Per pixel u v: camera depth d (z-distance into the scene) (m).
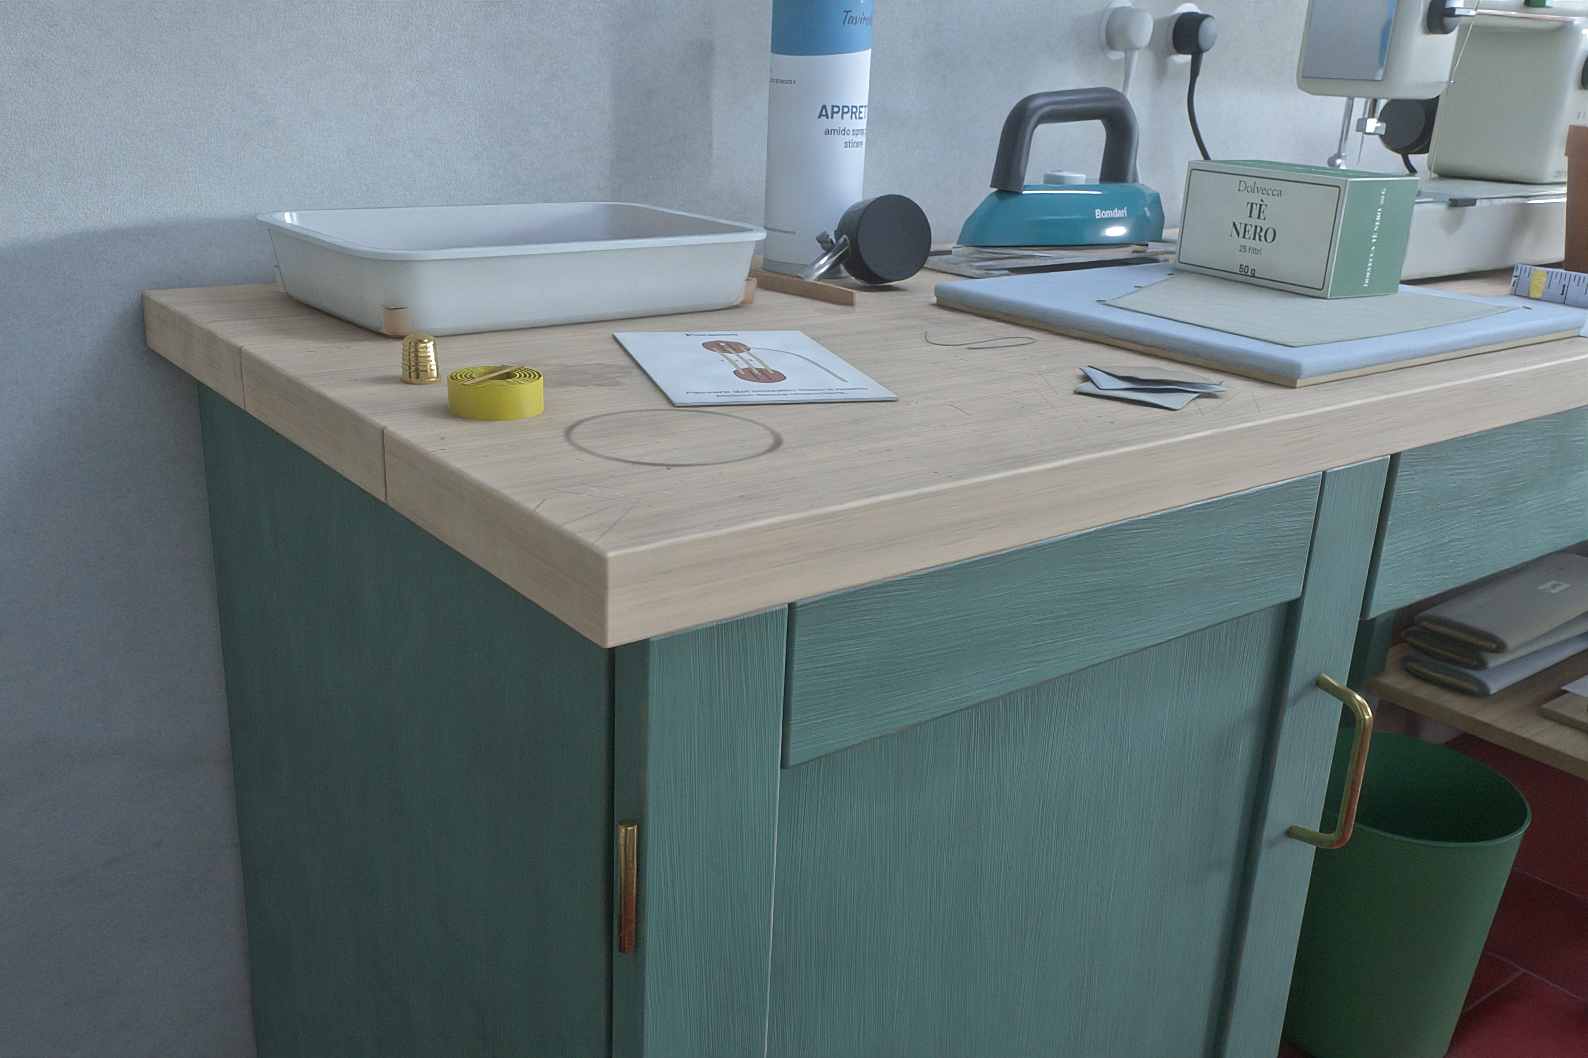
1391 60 0.995
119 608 0.829
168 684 0.860
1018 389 0.649
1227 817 0.731
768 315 0.800
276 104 0.802
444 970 0.640
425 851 0.634
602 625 0.426
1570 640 1.769
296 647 0.735
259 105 0.797
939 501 0.501
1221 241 0.907
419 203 0.870
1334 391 0.674
